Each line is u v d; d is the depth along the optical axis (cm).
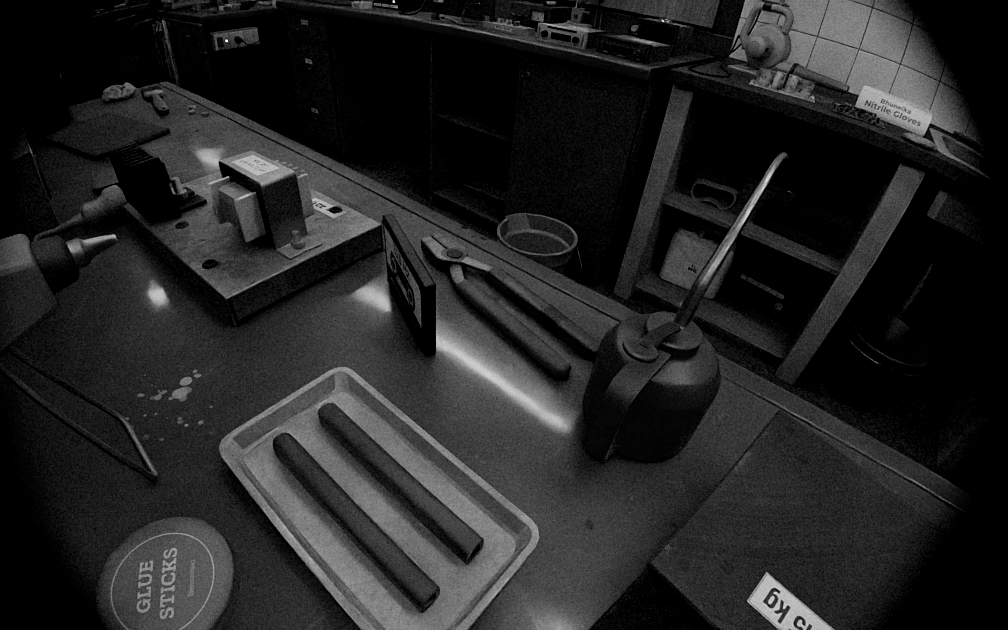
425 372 31.4
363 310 35.9
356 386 28.5
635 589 21.0
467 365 32.2
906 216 149.7
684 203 154.3
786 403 31.5
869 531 17.3
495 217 211.0
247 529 22.0
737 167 184.0
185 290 36.1
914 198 145.3
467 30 164.1
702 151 168.1
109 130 62.5
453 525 21.5
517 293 37.3
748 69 142.3
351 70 241.5
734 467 19.7
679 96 134.1
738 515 17.9
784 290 163.6
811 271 182.3
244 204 33.5
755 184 165.1
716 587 15.6
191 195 42.8
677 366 24.0
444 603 20.1
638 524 24.0
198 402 27.7
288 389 29.3
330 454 25.6
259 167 34.8
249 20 234.2
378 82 258.6
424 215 48.7
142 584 18.2
